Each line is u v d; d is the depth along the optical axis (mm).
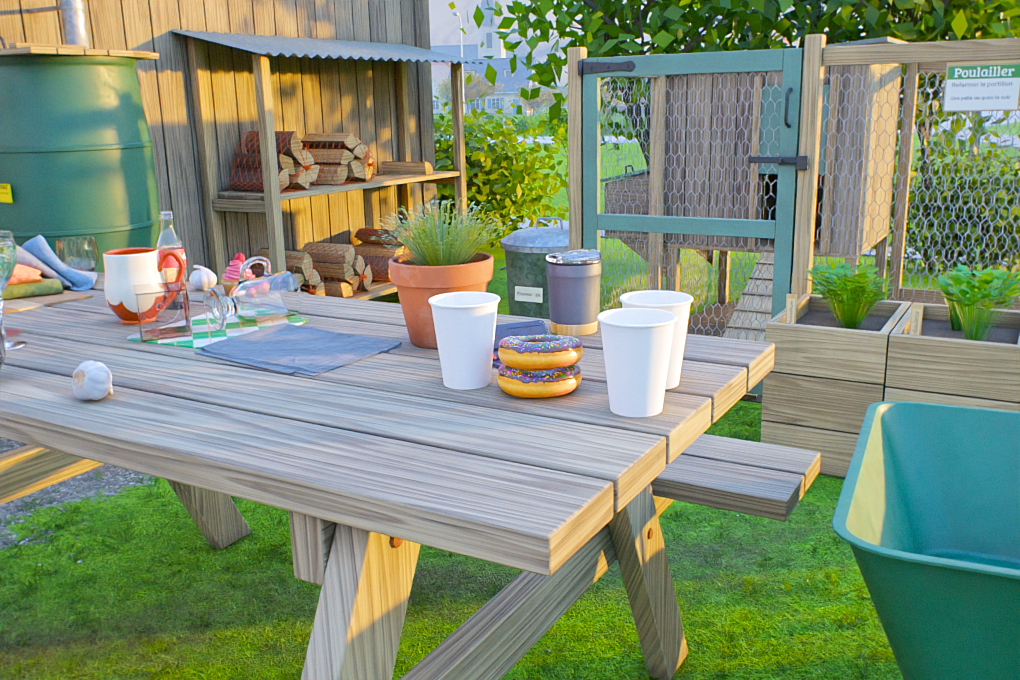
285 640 2004
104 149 3210
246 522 2580
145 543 2468
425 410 1110
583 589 1529
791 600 2118
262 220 4708
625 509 1537
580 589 1518
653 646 1775
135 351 1413
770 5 5750
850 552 2334
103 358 1377
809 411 2790
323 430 1050
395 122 5555
